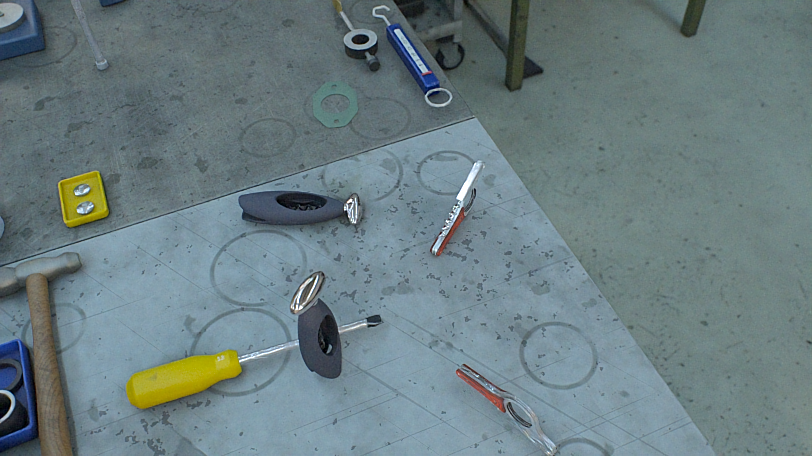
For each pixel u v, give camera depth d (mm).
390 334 790
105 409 746
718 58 2469
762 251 1961
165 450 717
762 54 2474
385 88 1043
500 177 928
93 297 834
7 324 815
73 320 815
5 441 711
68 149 988
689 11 2484
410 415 730
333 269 847
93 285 845
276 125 1003
